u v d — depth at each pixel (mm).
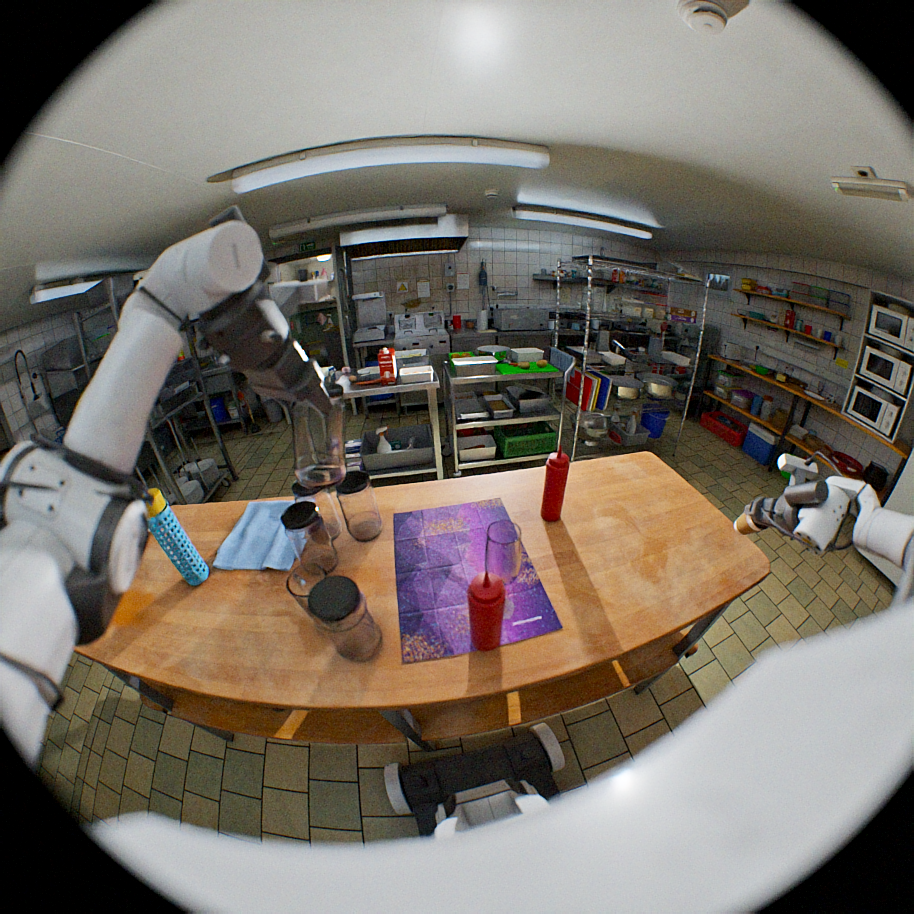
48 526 76
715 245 2487
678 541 666
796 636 911
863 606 818
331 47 327
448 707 702
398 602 570
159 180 608
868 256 791
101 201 454
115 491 133
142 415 168
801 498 319
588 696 699
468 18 288
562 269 3506
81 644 73
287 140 774
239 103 425
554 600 566
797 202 789
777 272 2017
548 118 817
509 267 3613
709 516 729
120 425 144
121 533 120
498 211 2526
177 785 390
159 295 189
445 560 671
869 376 1130
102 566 103
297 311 4919
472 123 892
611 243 3617
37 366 1043
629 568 616
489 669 446
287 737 553
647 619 497
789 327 1962
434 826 479
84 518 100
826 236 956
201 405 3502
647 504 804
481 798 317
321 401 400
